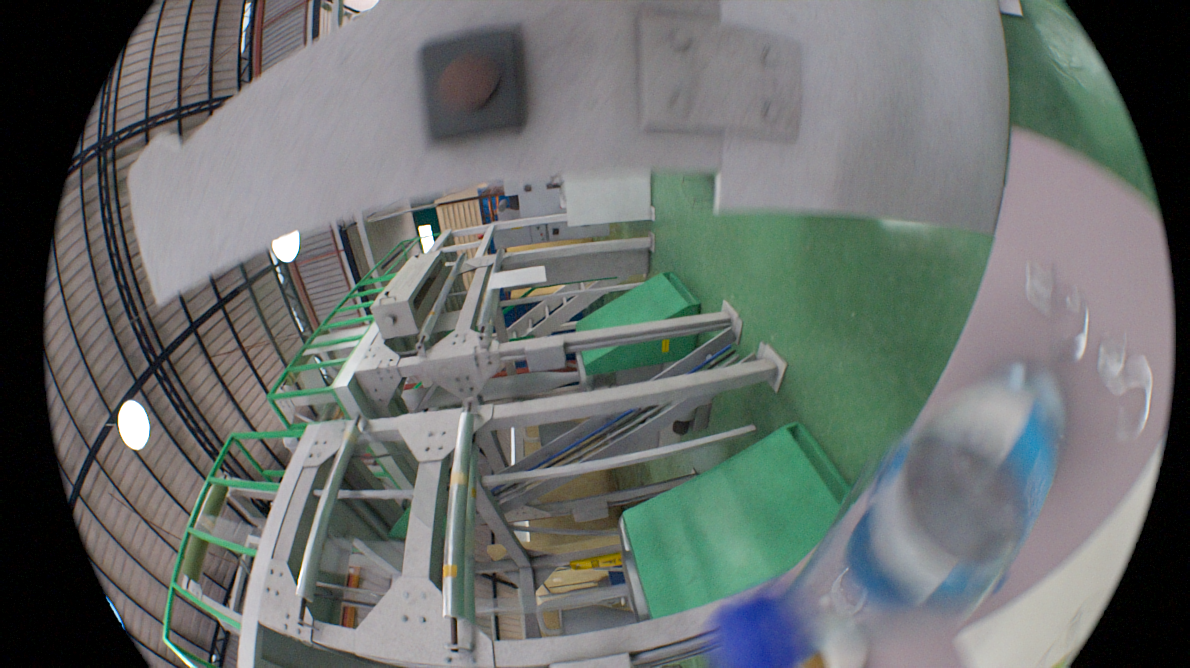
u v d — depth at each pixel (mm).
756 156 297
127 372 1467
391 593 707
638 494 2846
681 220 2492
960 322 606
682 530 1306
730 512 1262
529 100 236
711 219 2024
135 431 708
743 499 1274
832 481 1167
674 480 2823
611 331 1889
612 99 248
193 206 165
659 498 1474
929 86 255
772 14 211
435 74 189
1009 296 112
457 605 653
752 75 243
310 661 594
